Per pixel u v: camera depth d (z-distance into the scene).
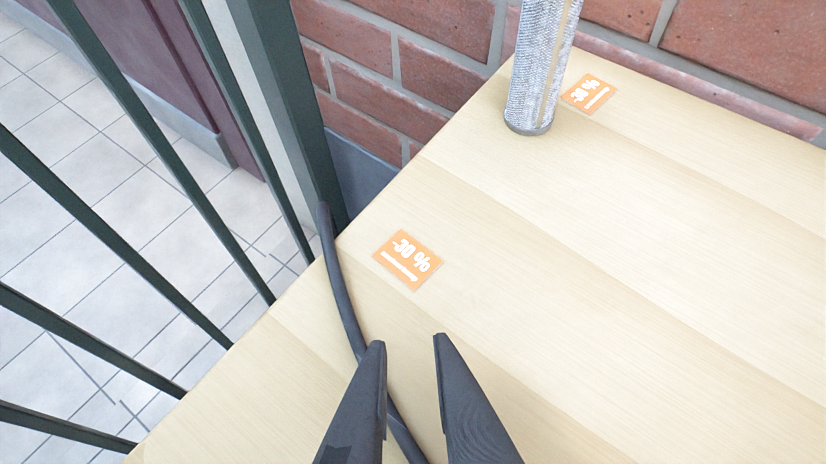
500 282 0.249
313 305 0.247
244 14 0.535
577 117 0.305
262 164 0.672
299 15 0.558
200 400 0.225
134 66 1.185
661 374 0.222
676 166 0.283
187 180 0.579
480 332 0.236
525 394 0.220
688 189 0.274
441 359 0.182
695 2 0.289
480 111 0.311
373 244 0.264
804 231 0.257
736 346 0.228
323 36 0.557
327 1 0.510
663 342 0.230
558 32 0.238
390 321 0.241
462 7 0.403
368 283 0.252
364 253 0.261
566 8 0.228
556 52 0.248
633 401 0.217
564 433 0.211
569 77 0.324
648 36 0.323
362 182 0.765
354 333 0.231
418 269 0.254
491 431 0.149
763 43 0.283
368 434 0.154
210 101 1.053
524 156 0.291
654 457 0.205
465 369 0.176
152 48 1.014
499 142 0.297
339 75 0.590
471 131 0.303
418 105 0.535
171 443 0.216
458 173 0.287
